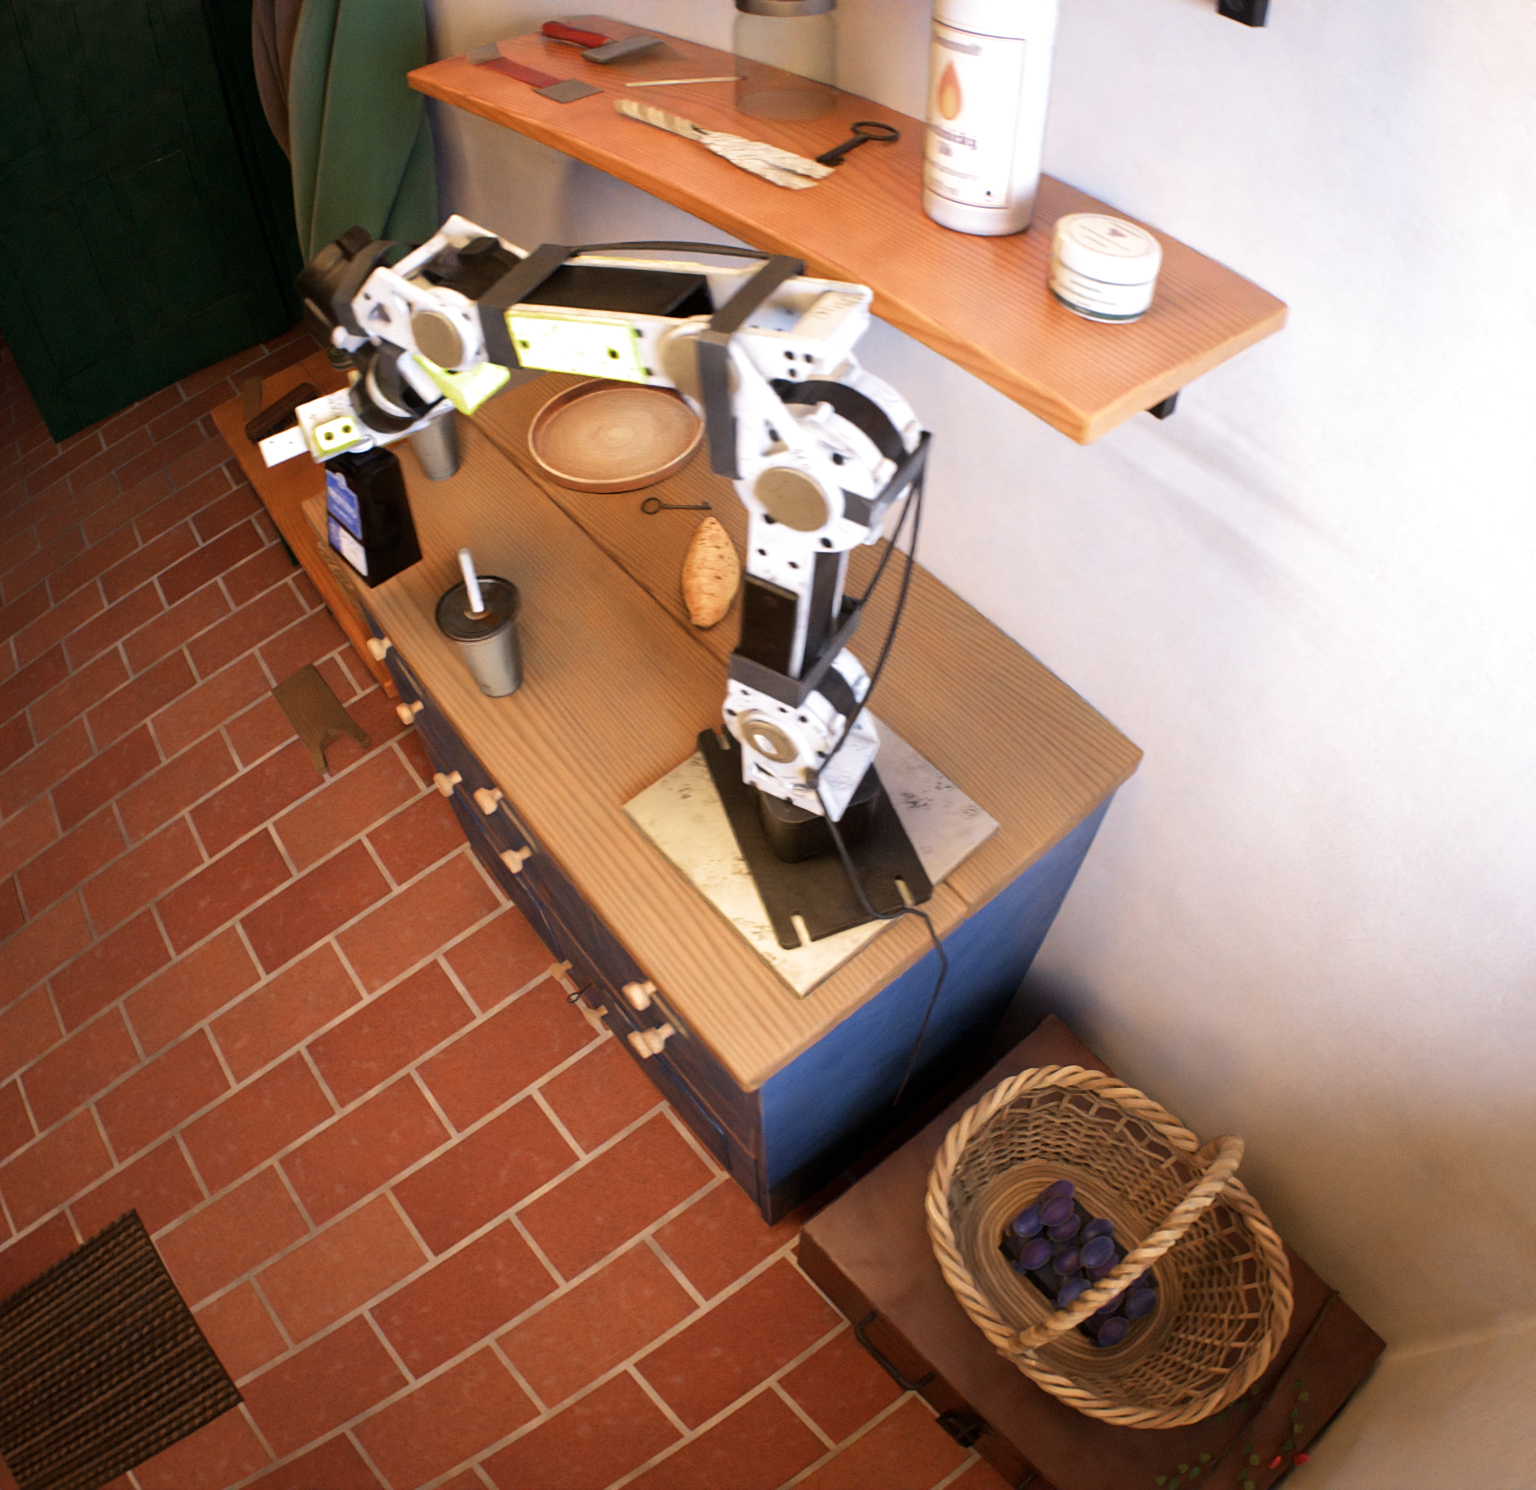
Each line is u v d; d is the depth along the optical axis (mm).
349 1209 1461
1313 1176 1015
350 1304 1366
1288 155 484
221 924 1751
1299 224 508
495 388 640
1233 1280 934
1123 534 796
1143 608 823
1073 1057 1189
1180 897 986
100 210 2221
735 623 1002
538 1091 1590
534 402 1216
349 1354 1316
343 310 586
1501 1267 778
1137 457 737
